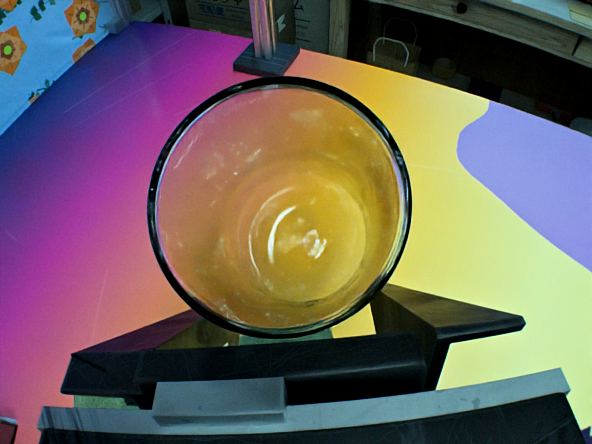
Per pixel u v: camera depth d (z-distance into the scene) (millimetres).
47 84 470
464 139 390
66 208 362
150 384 68
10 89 419
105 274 323
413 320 94
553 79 1431
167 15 1344
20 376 275
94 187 375
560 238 324
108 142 407
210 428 65
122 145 404
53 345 289
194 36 511
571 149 381
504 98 1474
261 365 69
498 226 334
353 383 69
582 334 276
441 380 267
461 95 428
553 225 332
